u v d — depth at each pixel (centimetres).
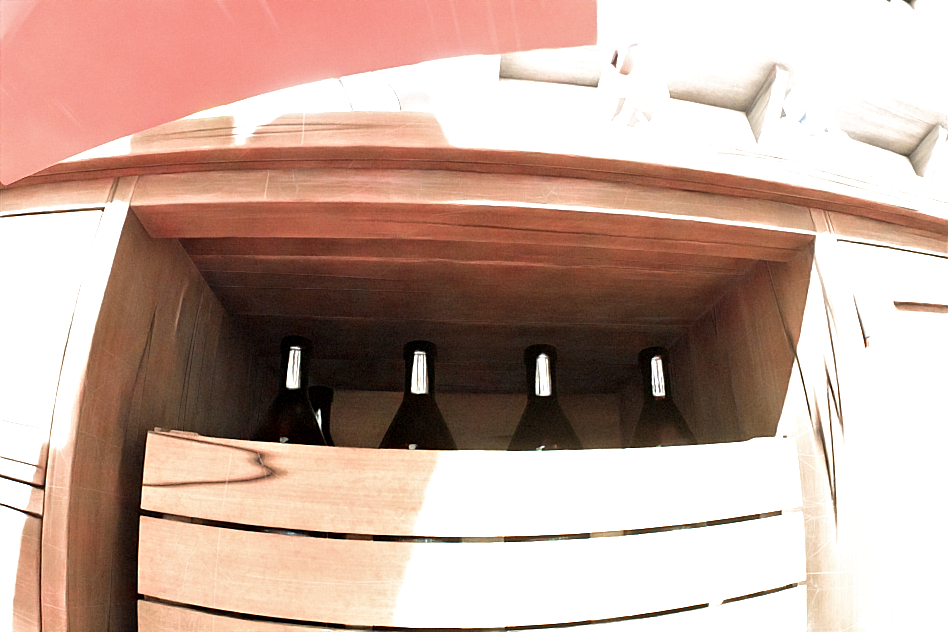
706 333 62.7
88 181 37.7
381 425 88.5
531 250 50.7
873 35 165.4
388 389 89.9
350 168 39.6
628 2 143.7
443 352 74.4
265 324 65.8
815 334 41.6
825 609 34.5
